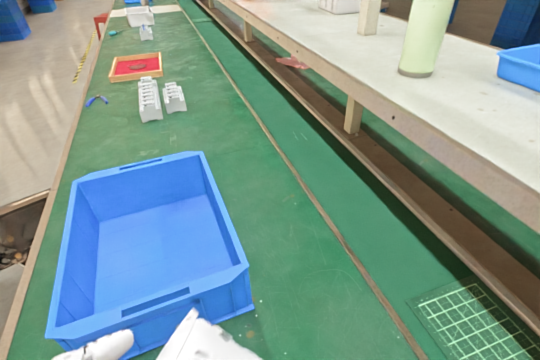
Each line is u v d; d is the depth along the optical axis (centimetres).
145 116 120.8
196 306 52.9
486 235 71.4
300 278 65.1
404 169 91.9
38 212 127.4
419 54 58.8
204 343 11.6
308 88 141.7
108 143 110.2
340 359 52.6
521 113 49.1
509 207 36.6
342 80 65.0
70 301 50.5
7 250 139.7
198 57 186.0
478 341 54.1
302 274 65.9
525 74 55.8
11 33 519.3
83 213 68.0
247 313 59.4
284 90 143.6
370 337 55.3
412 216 78.4
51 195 88.2
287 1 135.8
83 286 57.3
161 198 80.6
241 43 205.3
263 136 111.3
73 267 55.2
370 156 97.7
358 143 103.8
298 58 83.6
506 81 59.4
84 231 65.6
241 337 55.9
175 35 229.2
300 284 64.0
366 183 89.1
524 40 395.0
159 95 142.6
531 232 73.3
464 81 59.9
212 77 159.1
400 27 94.5
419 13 55.5
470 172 40.5
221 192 87.6
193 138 111.4
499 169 37.6
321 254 69.8
